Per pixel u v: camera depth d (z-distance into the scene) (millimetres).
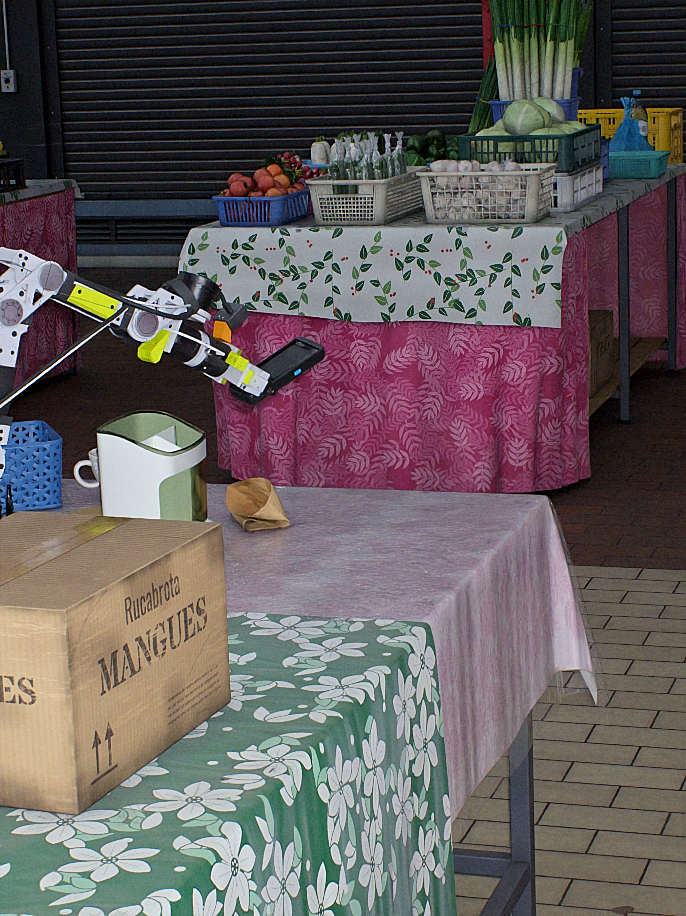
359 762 2497
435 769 2806
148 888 1993
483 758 3126
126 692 2259
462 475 6933
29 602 2166
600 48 12694
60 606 2147
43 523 2502
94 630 2190
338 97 13276
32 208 9185
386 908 2571
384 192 6939
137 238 13806
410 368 6942
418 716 2742
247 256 7048
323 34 13220
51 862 2063
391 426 6988
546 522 3518
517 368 6852
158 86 13623
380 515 3427
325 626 2818
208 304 3361
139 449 3155
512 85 7853
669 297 9172
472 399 6885
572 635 3598
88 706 2185
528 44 7913
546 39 8237
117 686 2240
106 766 2228
